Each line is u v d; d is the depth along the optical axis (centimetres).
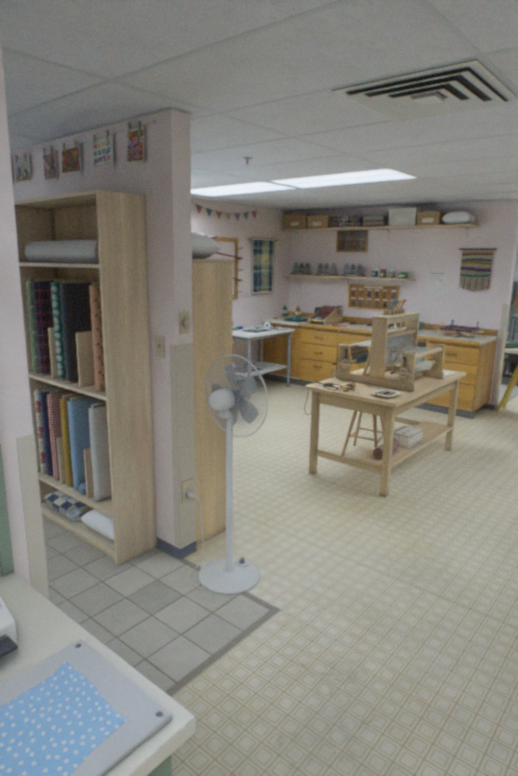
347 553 304.4
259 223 692.2
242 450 467.7
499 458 456.1
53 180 314.2
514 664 220.0
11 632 100.7
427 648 229.2
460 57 175.7
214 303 288.7
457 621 246.9
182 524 292.8
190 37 163.6
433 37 160.4
